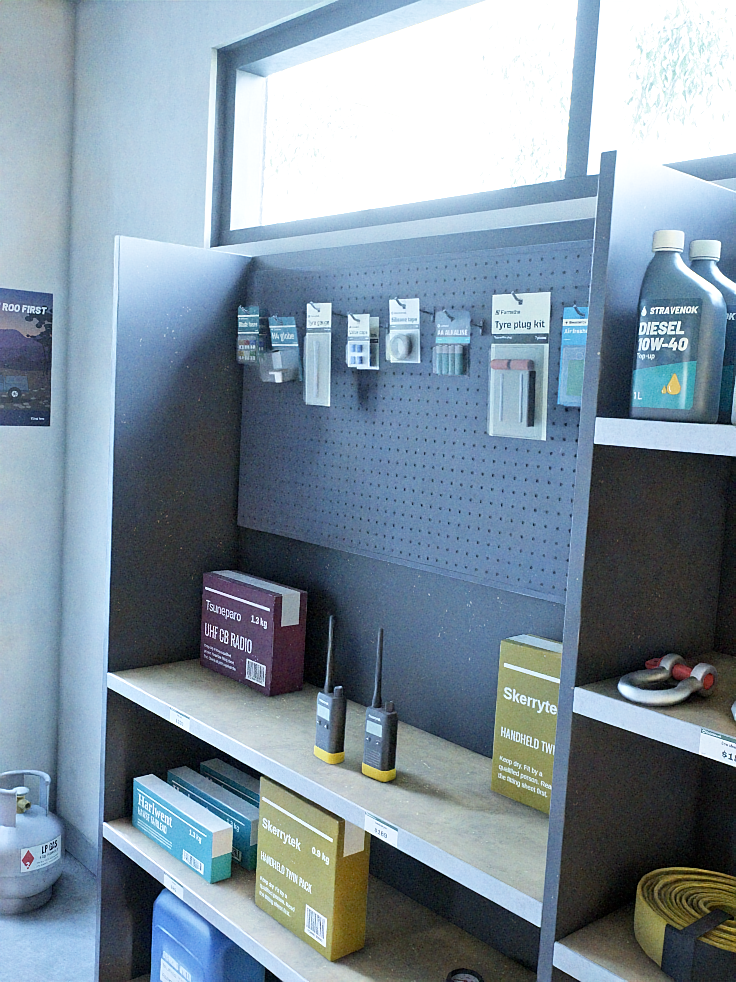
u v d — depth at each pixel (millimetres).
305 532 2166
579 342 1513
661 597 1351
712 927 1201
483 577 1778
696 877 1336
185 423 2256
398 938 1824
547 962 1283
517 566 1718
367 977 1697
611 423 1187
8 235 2989
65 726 3239
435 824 1511
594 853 1313
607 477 1234
